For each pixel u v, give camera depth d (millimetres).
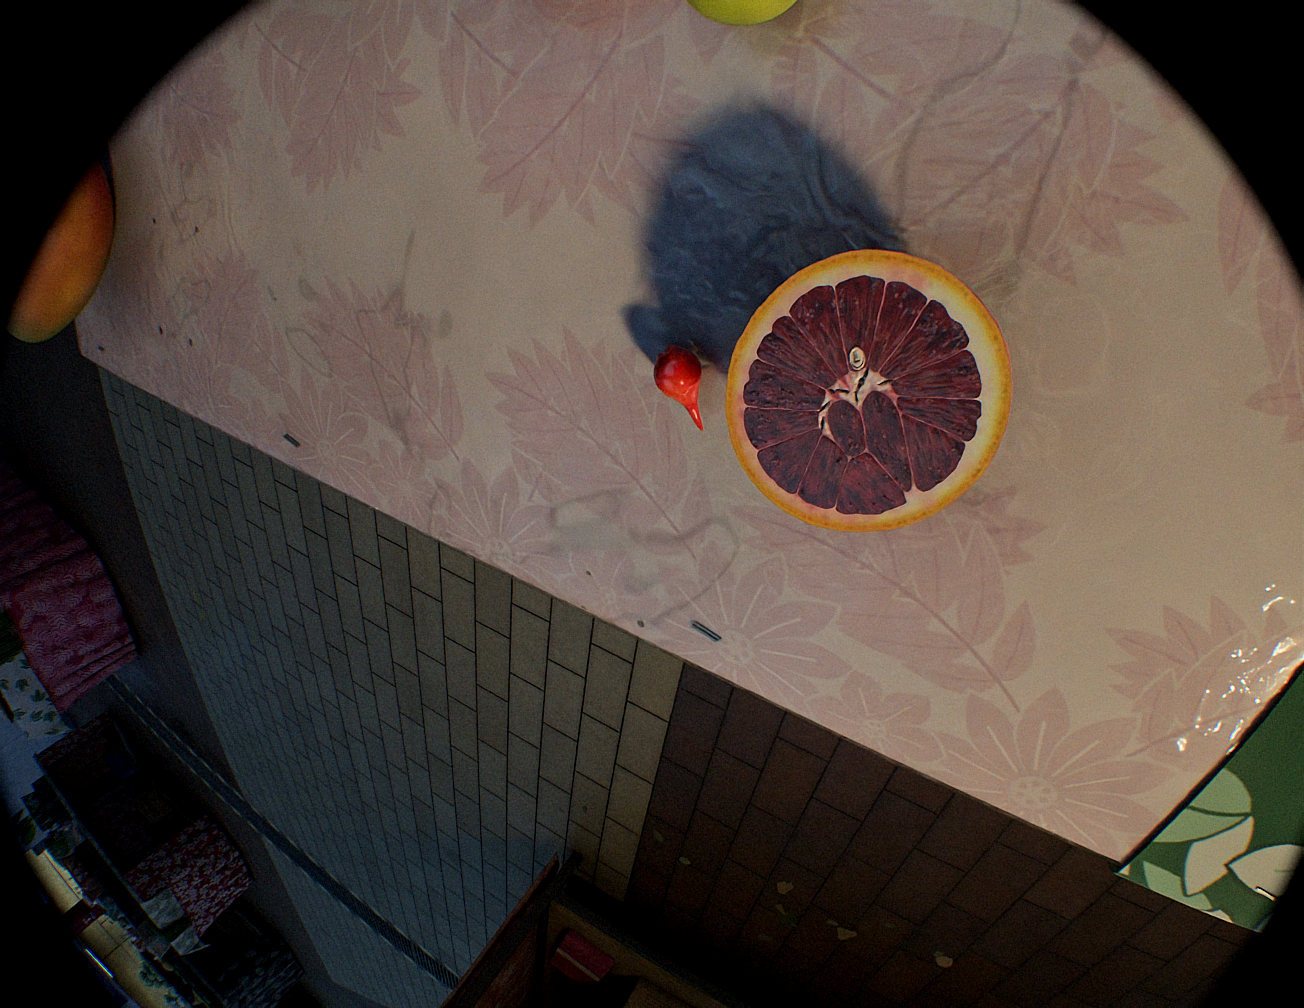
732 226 173
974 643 193
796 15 140
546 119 183
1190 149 113
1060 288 141
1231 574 148
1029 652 186
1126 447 149
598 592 263
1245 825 169
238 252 281
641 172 178
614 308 202
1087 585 169
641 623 259
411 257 232
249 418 338
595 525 248
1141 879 197
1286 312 117
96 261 306
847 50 139
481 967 1665
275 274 275
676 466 217
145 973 7105
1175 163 117
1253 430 132
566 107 178
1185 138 112
